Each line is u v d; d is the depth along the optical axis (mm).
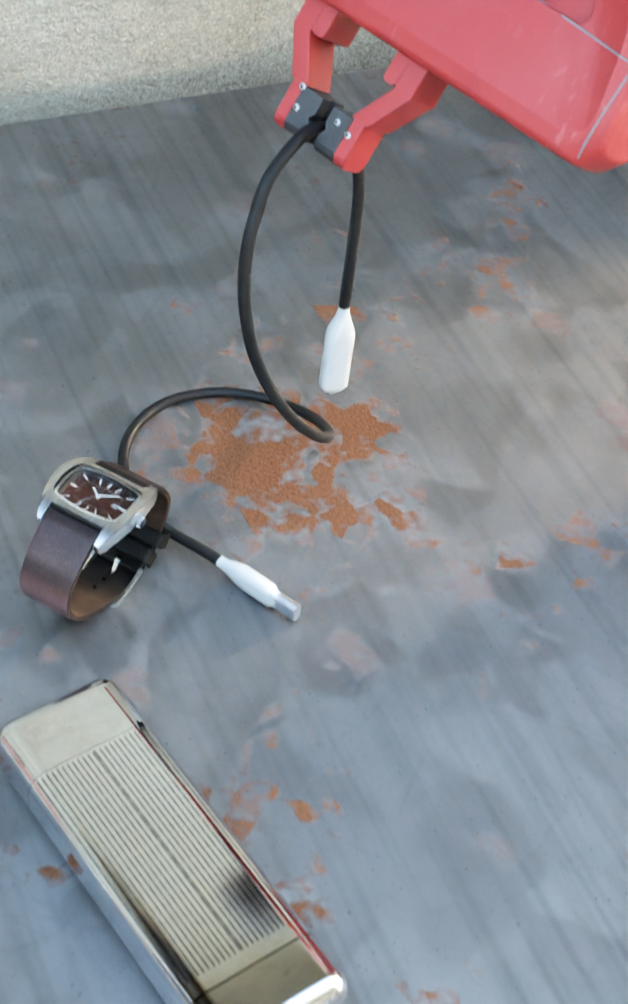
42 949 610
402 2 610
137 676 698
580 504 787
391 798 667
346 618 728
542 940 629
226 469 784
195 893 602
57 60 992
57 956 609
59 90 1006
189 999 577
